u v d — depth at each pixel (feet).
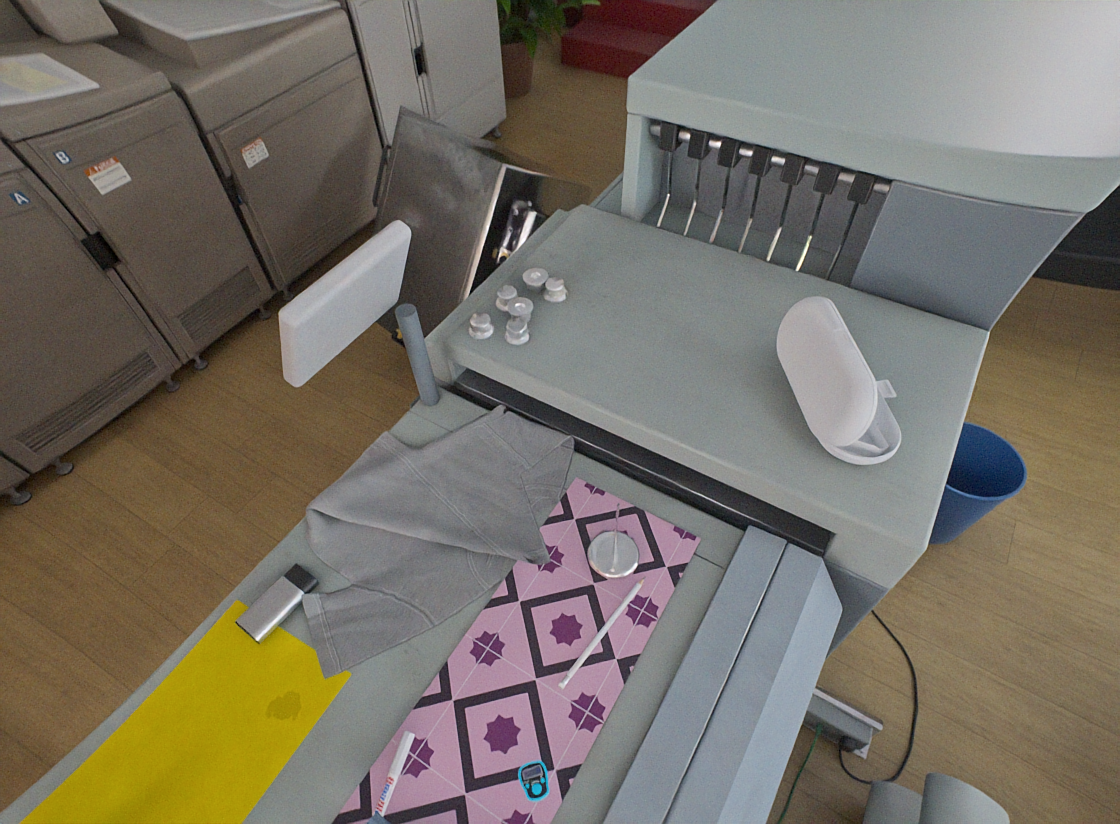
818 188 3.424
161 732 2.557
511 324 3.371
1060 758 5.527
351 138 9.204
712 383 3.172
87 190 6.635
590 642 2.710
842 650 6.069
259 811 2.373
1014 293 3.188
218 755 2.495
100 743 2.551
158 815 2.389
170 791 2.431
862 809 5.270
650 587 2.853
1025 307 8.891
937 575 6.501
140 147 6.873
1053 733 5.629
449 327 3.639
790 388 3.133
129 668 6.200
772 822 5.227
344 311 2.717
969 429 6.407
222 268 8.262
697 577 2.887
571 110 12.908
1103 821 5.324
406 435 3.454
